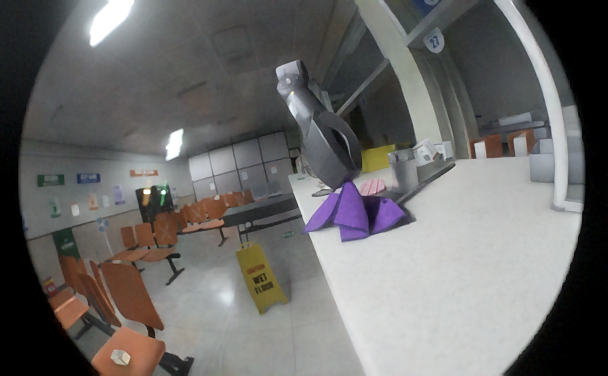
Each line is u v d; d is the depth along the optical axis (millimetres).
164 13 749
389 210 217
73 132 1080
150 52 1134
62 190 931
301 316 979
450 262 94
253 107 4189
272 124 6260
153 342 303
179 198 6099
